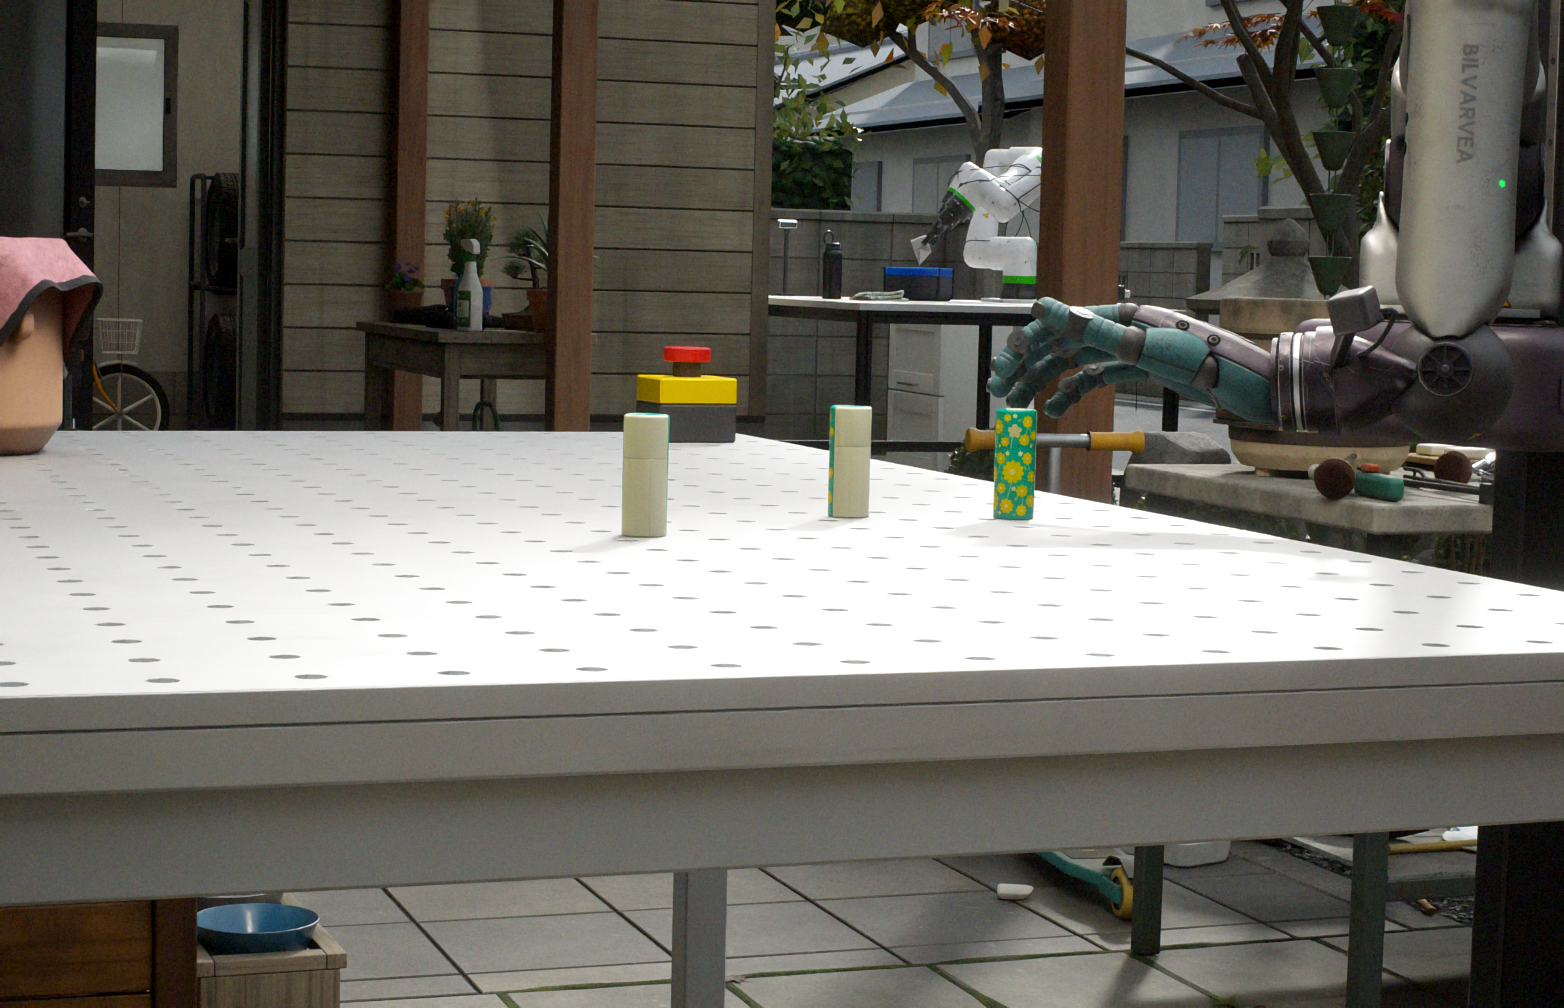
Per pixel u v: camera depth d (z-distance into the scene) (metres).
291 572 1.294
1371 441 3.594
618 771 0.989
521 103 9.930
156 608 1.149
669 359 2.344
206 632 1.079
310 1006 3.132
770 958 3.785
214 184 12.486
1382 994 3.663
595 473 1.960
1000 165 11.437
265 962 3.108
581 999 3.547
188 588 1.221
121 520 1.526
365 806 0.968
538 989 3.583
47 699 0.915
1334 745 1.105
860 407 1.650
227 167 12.854
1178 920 4.066
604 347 10.114
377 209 9.786
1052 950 3.868
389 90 9.764
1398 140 1.930
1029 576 1.359
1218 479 3.589
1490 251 1.615
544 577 1.300
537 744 0.977
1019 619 1.187
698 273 10.213
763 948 3.838
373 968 3.667
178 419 12.872
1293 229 8.201
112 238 12.702
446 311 8.190
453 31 9.825
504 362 7.838
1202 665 1.068
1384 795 1.116
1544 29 2.035
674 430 2.324
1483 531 3.280
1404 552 9.447
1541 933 2.042
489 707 0.969
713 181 10.201
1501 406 1.620
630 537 1.503
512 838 0.988
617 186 10.078
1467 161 1.617
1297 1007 3.589
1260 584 1.349
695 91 10.148
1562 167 2.020
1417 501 3.301
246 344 10.391
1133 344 1.649
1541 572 2.039
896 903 4.136
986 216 11.374
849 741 1.020
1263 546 1.545
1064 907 4.133
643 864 1.006
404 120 9.683
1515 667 1.120
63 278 1.968
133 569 1.289
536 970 3.693
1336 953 3.889
